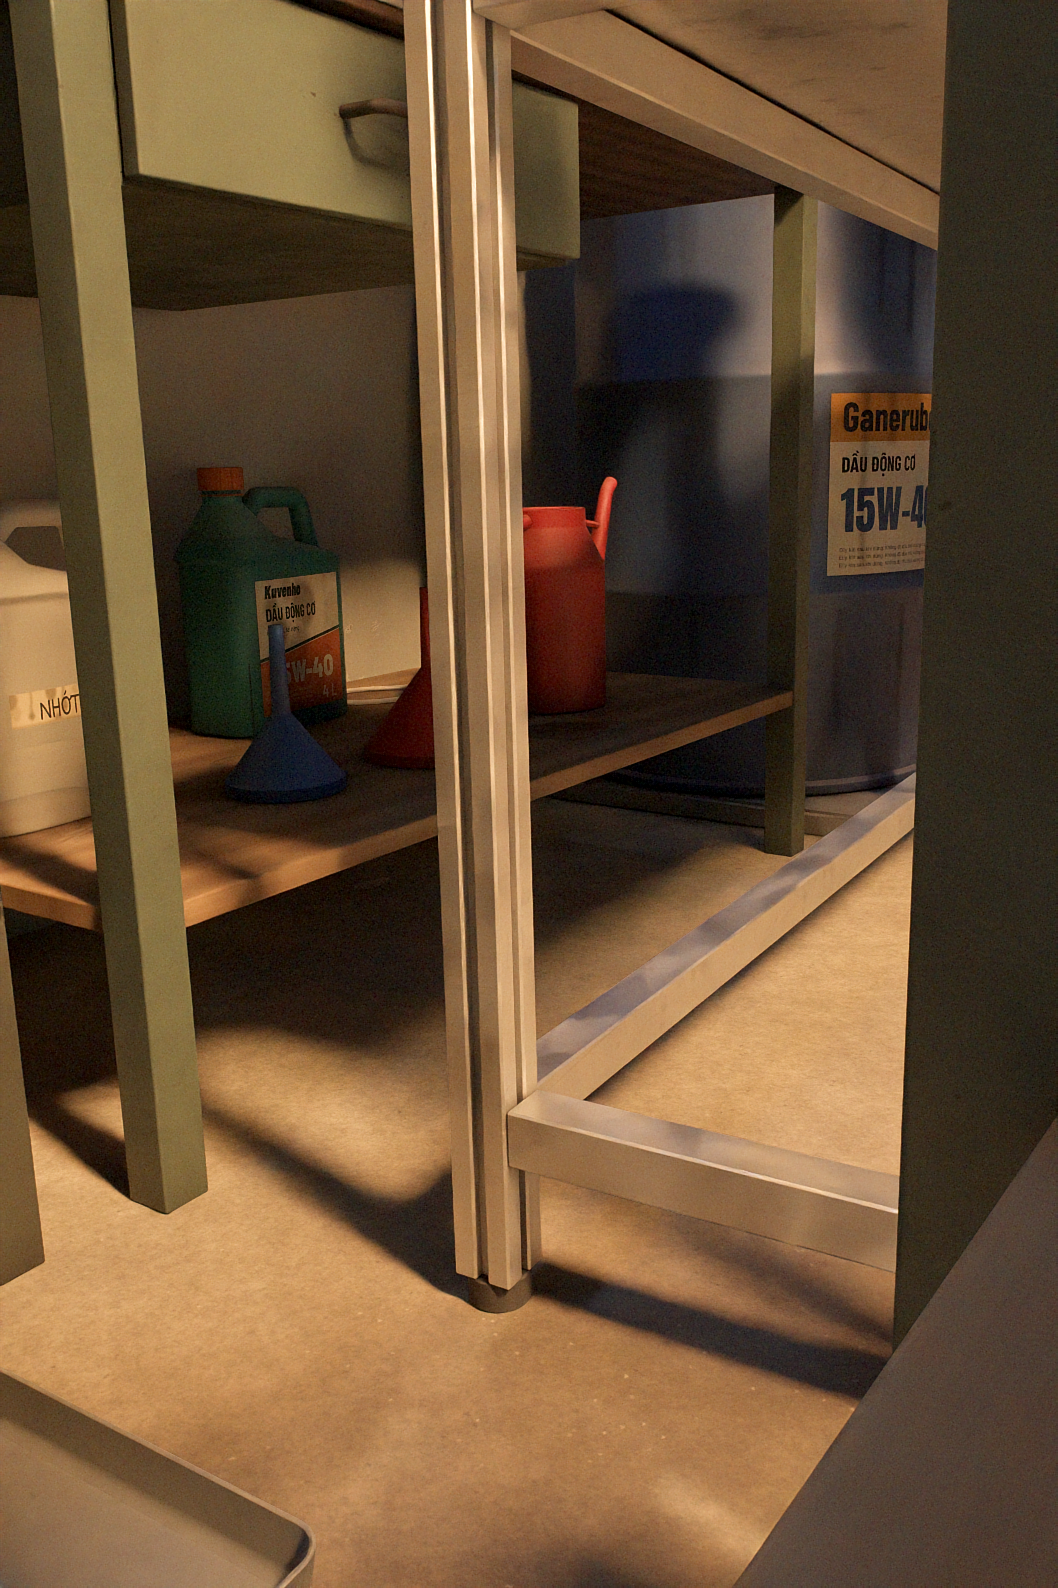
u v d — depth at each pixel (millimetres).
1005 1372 170
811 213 1634
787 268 1644
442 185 711
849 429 1891
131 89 836
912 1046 258
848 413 1885
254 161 919
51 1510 693
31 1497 702
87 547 872
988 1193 255
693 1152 760
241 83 902
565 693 1618
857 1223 710
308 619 1568
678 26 832
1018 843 238
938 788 245
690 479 1927
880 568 1956
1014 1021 245
